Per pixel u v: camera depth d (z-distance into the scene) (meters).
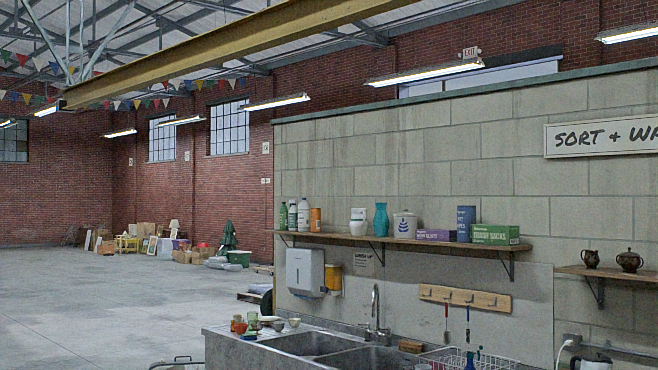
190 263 16.937
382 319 3.919
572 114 2.987
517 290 3.194
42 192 22.751
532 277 3.131
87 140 23.870
